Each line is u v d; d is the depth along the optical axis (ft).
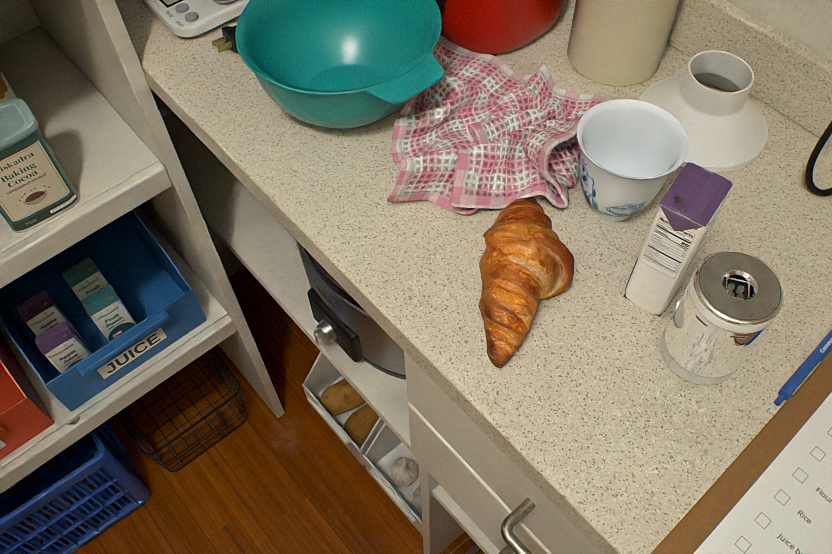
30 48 3.283
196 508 4.580
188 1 2.574
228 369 4.615
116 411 3.643
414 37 2.315
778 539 1.548
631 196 1.872
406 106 2.239
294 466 4.724
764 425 1.707
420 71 2.003
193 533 4.492
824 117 2.166
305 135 2.276
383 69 2.406
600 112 1.936
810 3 2.050
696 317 1.596
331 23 2.403
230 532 4.492
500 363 1.781
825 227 2.031
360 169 2.190
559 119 2.175
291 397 4.999
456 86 2.178
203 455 4.777
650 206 2.087
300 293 3.514
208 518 4.543
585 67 2.360
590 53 2.306
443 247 2.021
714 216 1.600
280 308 5.402
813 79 2.124
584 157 1.874
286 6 2.308
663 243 1.671
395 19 2.352
